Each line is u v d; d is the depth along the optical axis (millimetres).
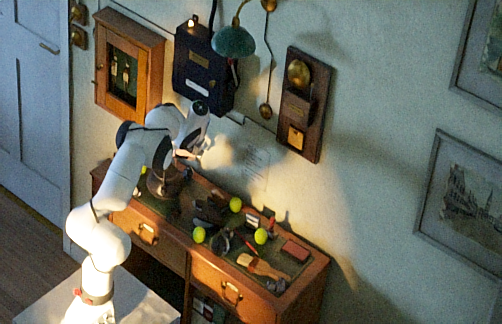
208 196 3924
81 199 4761
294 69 3448
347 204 3609
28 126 4994
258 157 3825
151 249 3906
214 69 3673
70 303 3425
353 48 3319
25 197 5250
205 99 3768
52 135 4881
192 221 3833
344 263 3735
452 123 3168
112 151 4446
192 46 3705
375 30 3231
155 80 3976
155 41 3892
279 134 3674
